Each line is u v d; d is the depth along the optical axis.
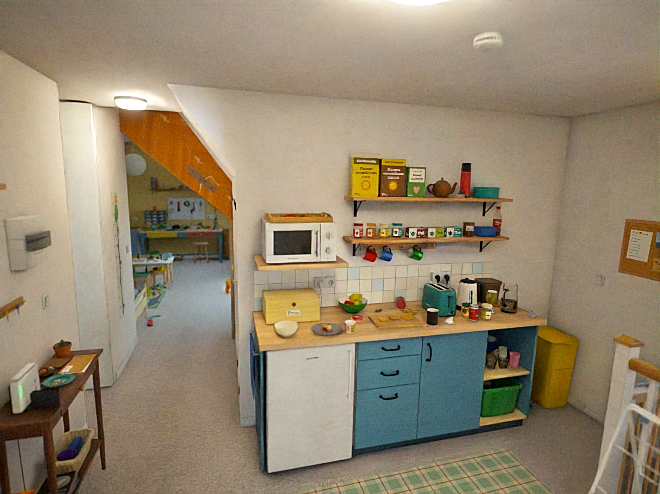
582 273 3.183
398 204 2.962
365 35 1.555
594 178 3.060
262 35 1.579
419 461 2.575
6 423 1.633
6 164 1.865
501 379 3.107
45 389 1.747
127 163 5.821
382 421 2.554
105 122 3.398
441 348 2.587
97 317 3.286
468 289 2.871
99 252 3.214
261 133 2.608
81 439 2.274
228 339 4.500
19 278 1.958
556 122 3.227
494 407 2.876
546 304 3.514
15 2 1.330
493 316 2.791
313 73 2.109
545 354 3.188
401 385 2.549
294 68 2.025
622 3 1.241
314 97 2.664
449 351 2.608
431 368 2.591
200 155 4.096
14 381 1.673
